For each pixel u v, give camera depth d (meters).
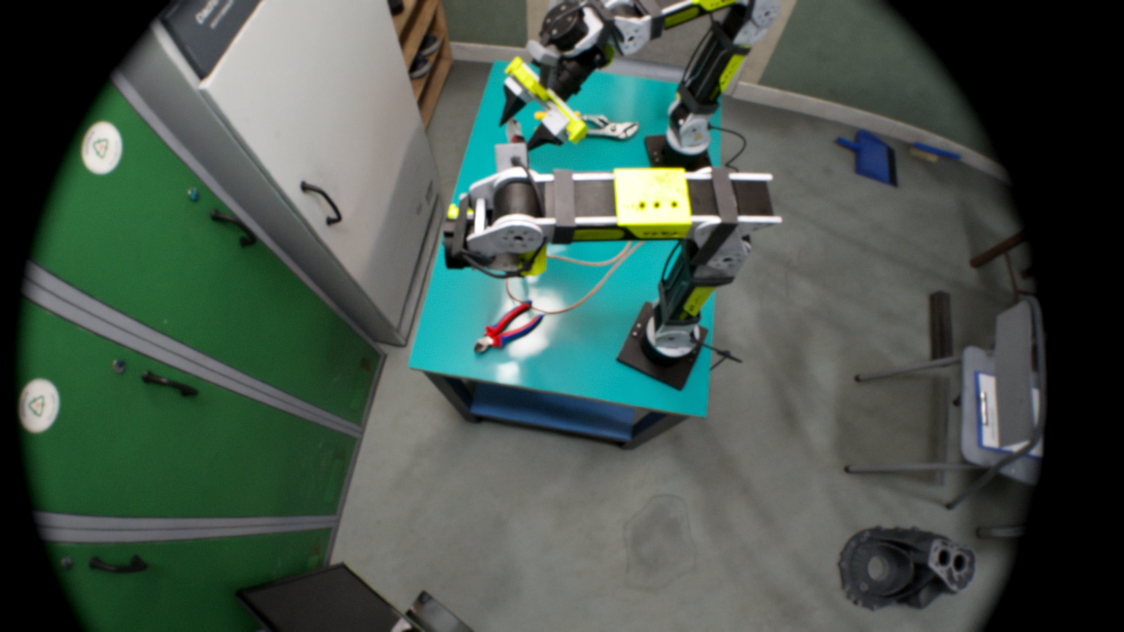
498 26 1.874
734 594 1.415
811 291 1.703
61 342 0.494
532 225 0.458
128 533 0.645
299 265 1.110
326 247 0.992
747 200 0.455
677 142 0.940
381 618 1.254
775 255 1.748
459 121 1.958
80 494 0.548
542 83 0.689
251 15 0.605
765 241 1.766
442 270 0.962
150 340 0.649
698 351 0.886
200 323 0.750
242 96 0.637
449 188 1.858
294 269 1.001
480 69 2.048
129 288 0.593
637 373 0.892
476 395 1.372
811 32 1.583
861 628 1.366
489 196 0.511
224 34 0.565
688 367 0.877
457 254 0.494
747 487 1.508
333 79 0.860
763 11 0.643
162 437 0.702
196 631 0.828
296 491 1.172
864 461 1.520
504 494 1.518
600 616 1.408
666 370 0.877
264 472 1.016
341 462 1.416
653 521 1.485
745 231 0.466
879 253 1.748
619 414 1.348
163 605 0.732
